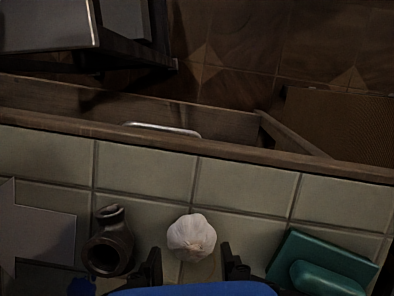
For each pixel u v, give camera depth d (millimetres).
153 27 843
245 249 309
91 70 900
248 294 139
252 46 1053
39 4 307
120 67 895
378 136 428
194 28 1043
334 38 1035
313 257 287
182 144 279
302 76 1076
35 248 317
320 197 289
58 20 310
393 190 284
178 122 930
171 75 1093
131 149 283
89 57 874
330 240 303
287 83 1085
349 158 502
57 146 285
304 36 1037
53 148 286
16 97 927
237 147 293
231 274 177
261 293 141
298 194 289
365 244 302
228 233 305
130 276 185
